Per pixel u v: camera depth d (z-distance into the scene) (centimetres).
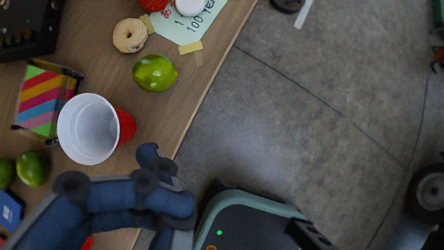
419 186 119.4
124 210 9.2
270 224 81.3
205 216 80.8
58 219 5.4
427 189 111.4
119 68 27.7
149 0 23.5
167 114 29.4
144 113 28.8
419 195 117.1
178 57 29.0
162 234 8.0
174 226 8.5
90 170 28.0
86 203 6.8
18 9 18.9
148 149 12.2
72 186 6.6
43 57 25.1
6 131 24.6
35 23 20.0
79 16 25.6
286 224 82.6
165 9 27.9
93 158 19.1
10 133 24.8
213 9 29.1
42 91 21.5
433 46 125.4
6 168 22.0
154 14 27.7
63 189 6.3
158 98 29.0
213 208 77.8
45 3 20.0
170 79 24.9
